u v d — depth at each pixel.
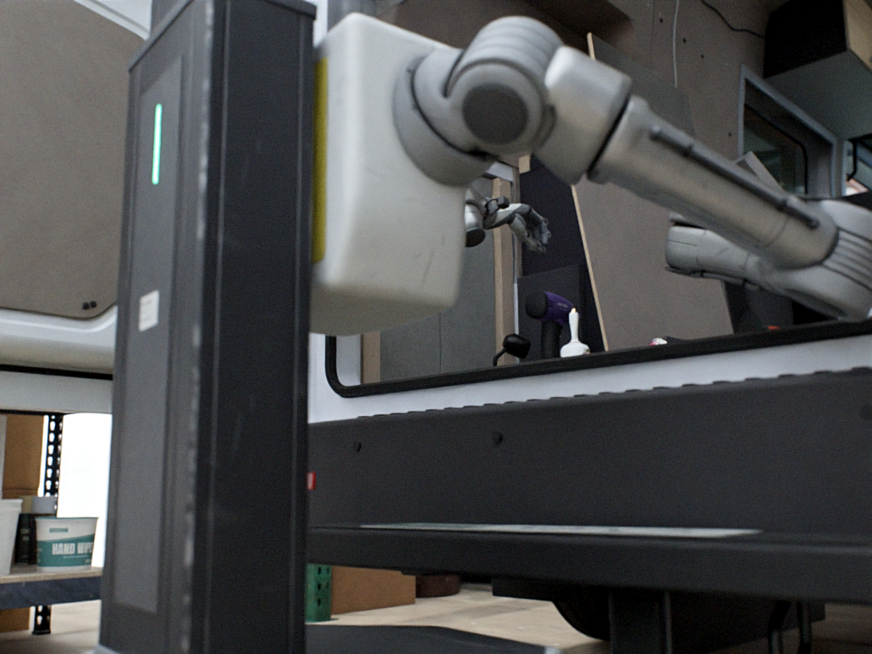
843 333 1.069
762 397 0.997
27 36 1.458
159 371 0.821
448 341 2.182
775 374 1.137
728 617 1.077
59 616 3.184
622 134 0.828
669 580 0.871
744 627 1.104
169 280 0.824
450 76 0.859
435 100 0.852
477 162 0.886
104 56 1.554
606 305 1.814
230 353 0.782
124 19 1.600
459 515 1.288
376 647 0.972
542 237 1.876
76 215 1.478
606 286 1.839
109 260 1.510
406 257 0.888
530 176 2.418
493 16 2.713
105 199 1.520
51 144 1.463
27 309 1.399
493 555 1.027
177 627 0.732
